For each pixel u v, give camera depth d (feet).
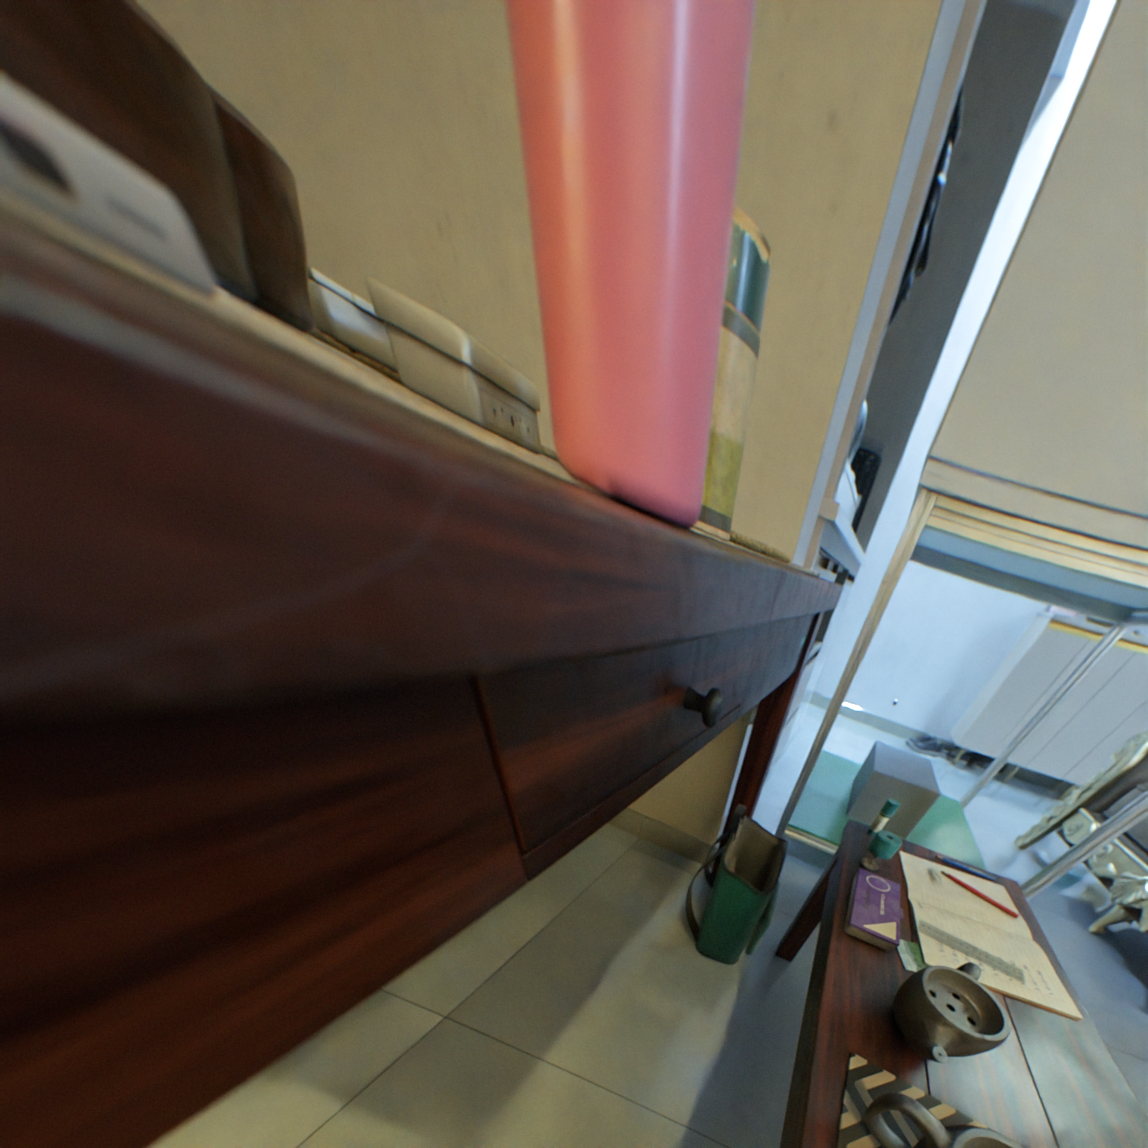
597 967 2.872
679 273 0.437
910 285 3.425
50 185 0.236
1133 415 1.913
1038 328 1.857
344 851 0.311
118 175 0.260
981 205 4.422
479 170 1.965
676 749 0.928
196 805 0.235
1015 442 2.029
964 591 8.831
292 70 2.023
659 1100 2.313
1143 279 1.750
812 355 1.910
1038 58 4.049
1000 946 1.821
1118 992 4.476
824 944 1.624
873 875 1.900
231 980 0.283
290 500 0.169
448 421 0.407
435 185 2.035
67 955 0.220
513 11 0.386
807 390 1.968
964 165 4.350
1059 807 6.453
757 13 1.587
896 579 2.461
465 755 0.375
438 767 0.354
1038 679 8.569
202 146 0.663
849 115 1.618
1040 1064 1.376
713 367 0.509
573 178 0.404
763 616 0.880
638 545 0.374
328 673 0.195
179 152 0.646
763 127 1.679
